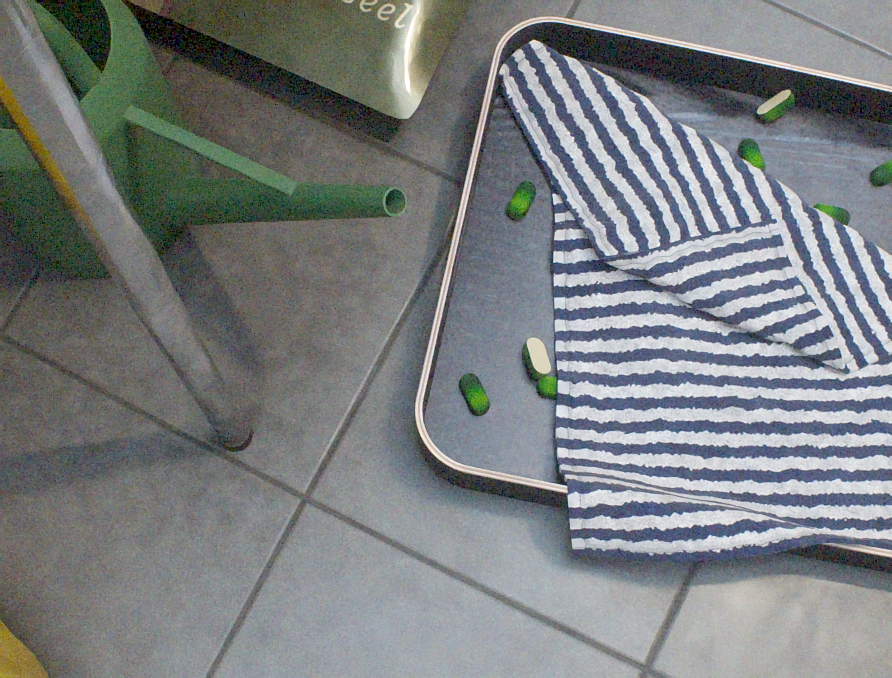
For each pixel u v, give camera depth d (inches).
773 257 39.50
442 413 38.85
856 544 35.17
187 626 37.39
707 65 40.99
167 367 39.83
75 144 20.47
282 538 38.18
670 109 41.92
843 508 37.12
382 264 40.81
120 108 33.38
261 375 39.73
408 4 40.65
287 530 38.25
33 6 30.12
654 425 38.18
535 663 37.00
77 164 20.93
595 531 36.03
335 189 31.58
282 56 41.01
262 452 38.99
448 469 36.75
